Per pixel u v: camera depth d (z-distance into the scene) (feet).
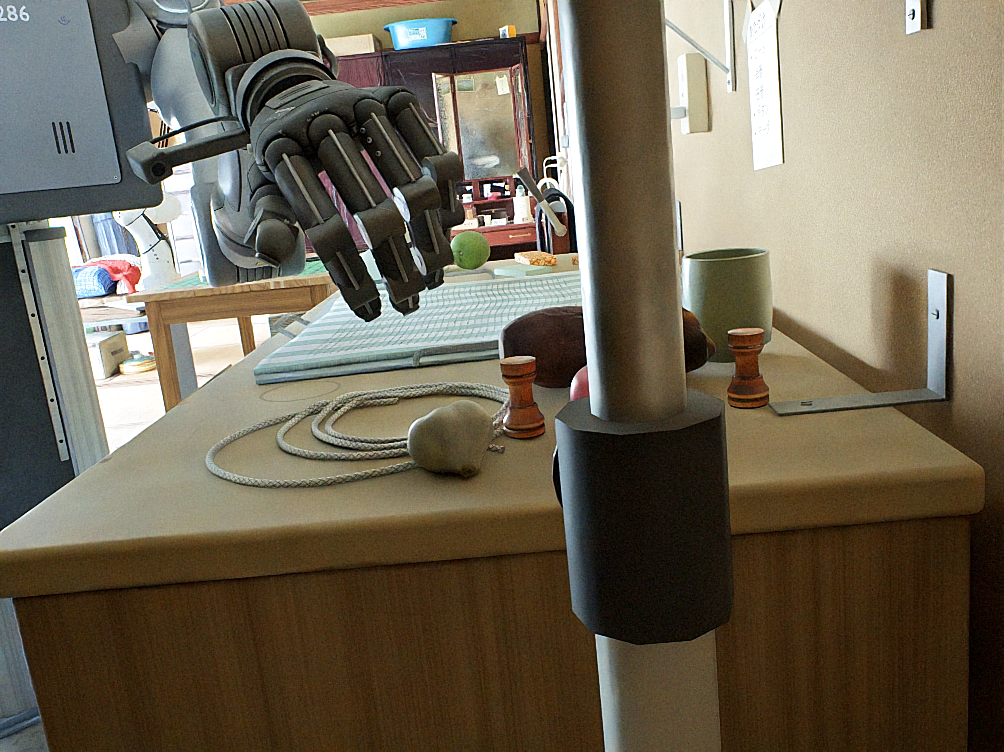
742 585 1.497
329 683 1.551
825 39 2.272
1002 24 1.451
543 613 1.515
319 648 1.536
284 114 1.570
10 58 3.360
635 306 0.639
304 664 1.544
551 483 1.542
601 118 0.612
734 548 1.483
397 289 1.528
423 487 1.587
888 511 1.443
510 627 1.522
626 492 0.643
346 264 1.485
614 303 0.641
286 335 3.155
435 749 1.578
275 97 1.748
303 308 8.643
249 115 1.838
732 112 3.325
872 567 1.486
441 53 21.565
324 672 1.547
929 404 1.862
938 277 1.741
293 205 1.509
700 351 2.046
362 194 1.477
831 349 2.453
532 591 1.506
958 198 1.653
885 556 1.482
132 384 16.215
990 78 1.503
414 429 1.575
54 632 1.537
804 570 1.490
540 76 23.485
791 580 1.494
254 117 1.839
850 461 1.501
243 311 8.659
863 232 2.138
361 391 2.232
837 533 1.474
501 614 1.516
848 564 1.486
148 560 1.482
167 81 3.534
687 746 0.707
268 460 1.836
